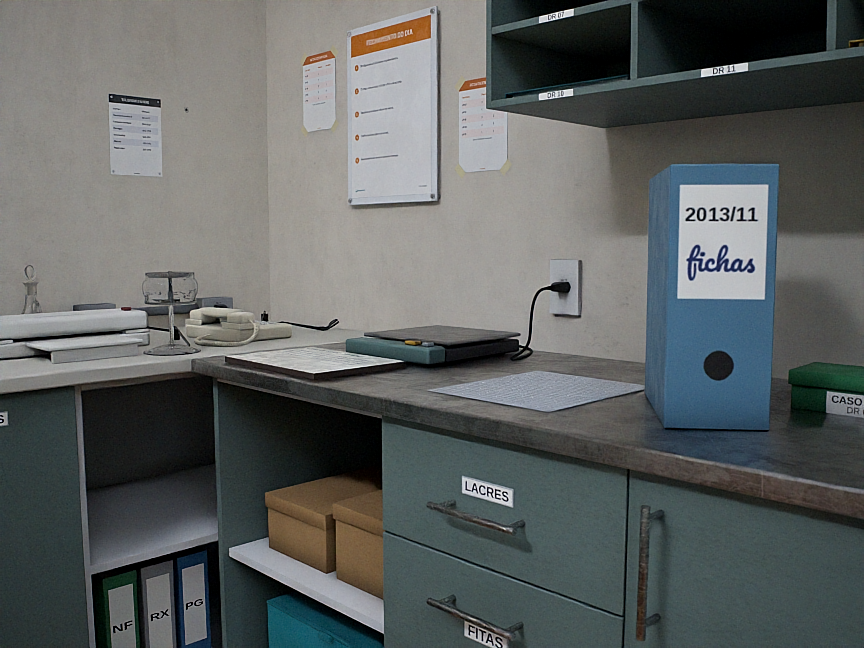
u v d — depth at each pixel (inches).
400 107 81.22
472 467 46.71
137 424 88.92
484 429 44.68
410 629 51.48
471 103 75.55
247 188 97.62
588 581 41.53
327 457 76.01
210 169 94.08
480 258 76.23
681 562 37.71
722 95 50.21
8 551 59.24
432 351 62.08
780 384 54.21
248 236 98.19
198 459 94.36
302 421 73.77
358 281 88.82
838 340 54.18
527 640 44.68
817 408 45.40
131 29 86.37
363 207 87.39
